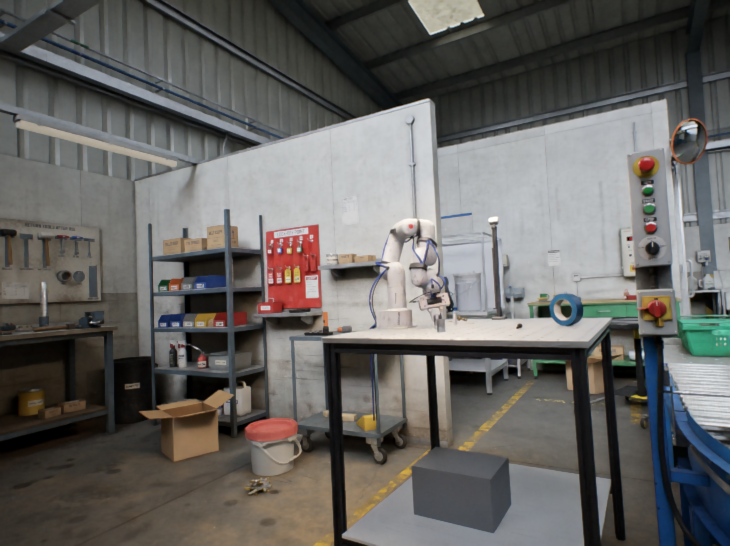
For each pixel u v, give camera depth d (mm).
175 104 5298
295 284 3765
